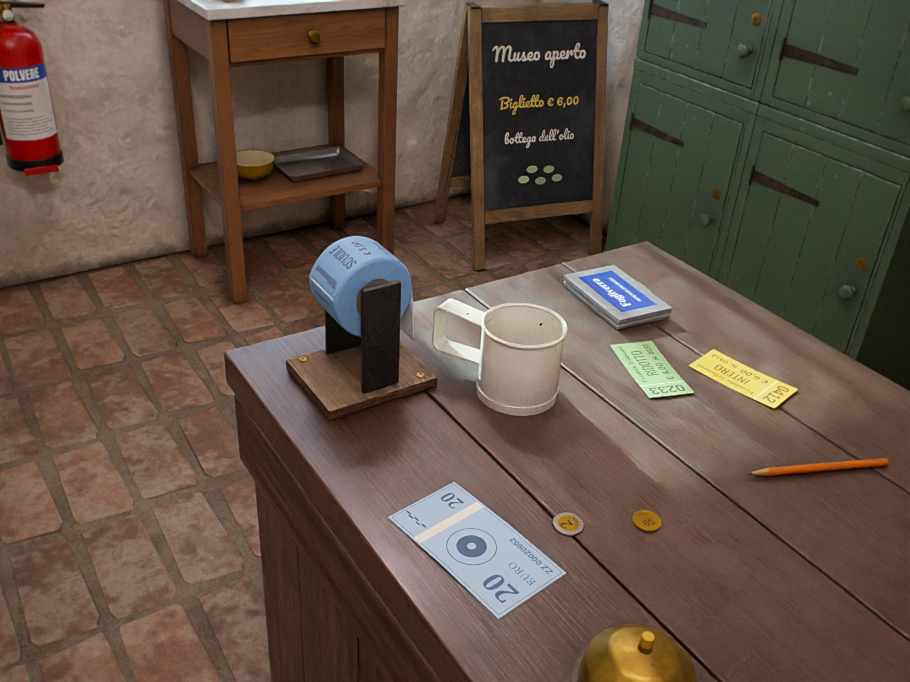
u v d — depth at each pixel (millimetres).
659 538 729
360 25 2595
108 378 2443
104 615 1768
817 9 1968
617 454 819
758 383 931
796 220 2151
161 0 2678
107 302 2784
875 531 751
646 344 983
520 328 901
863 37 1894
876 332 2101
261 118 3032
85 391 2390
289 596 1001
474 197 3009
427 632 645
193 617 1776
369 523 725
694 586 687
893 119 1883
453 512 740
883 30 1854
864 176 1972
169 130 2878
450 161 3234
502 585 676
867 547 734
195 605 1802
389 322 830
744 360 970
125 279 2914
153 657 1688
